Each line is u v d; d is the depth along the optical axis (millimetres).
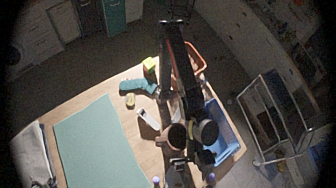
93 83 1674
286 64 1525
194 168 645
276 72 1426
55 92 1484
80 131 599
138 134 668
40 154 444
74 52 1818
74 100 662
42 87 1455
